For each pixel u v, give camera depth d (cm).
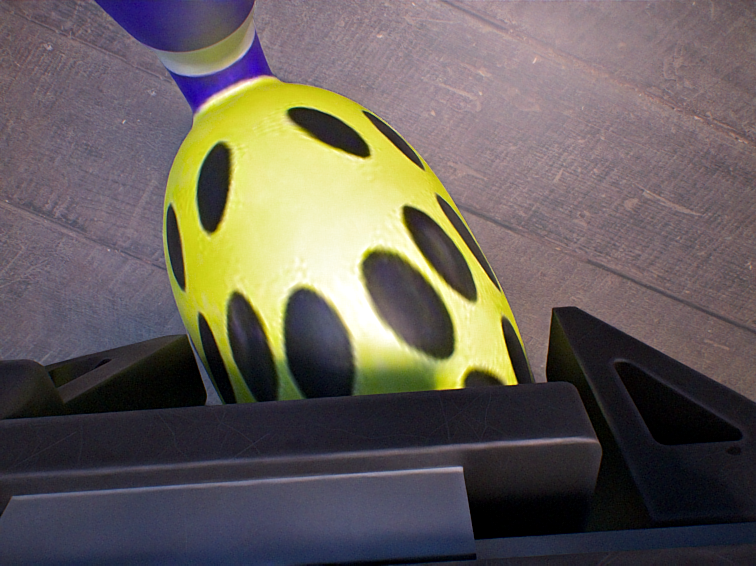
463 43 28.0
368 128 10.7
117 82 28.4
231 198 9.5
